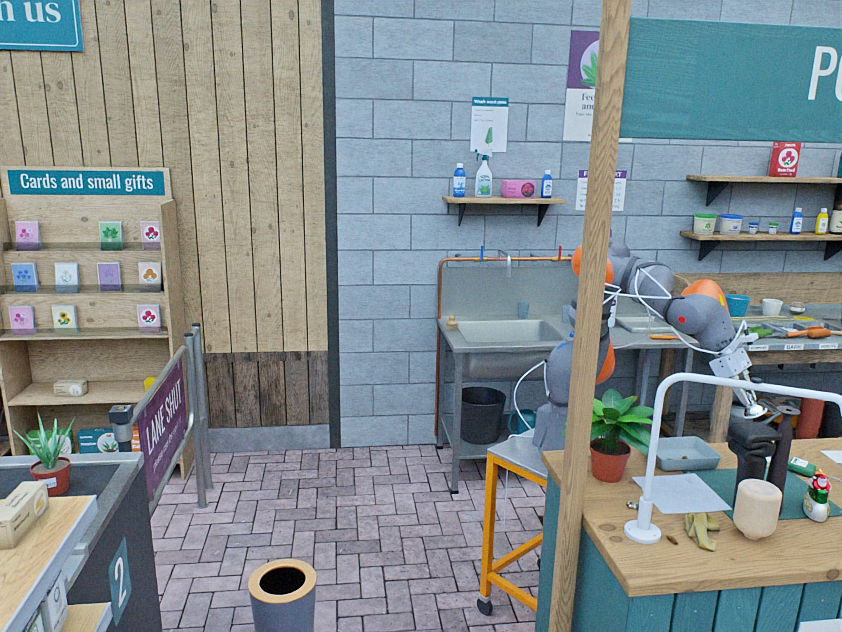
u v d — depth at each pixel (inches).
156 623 89.25
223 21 132.99
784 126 60.59
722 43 57.80
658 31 56.84
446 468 152.73
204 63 134.66
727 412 140.26
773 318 155.92
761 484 64.71
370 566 117.12
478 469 152.79
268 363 153.75
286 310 150.90
